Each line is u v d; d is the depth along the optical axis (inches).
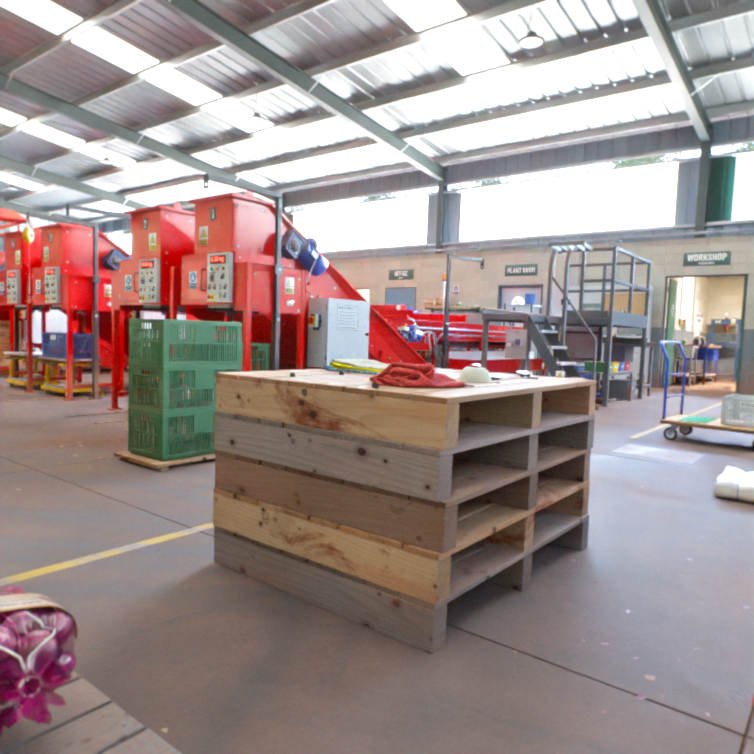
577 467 101.72
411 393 68.40
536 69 408.48
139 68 466.53
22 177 792.77
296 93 479.48
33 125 591.84
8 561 88.30
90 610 74.15
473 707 57.48
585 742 53.05
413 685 60.74
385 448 69.46
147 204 859.22
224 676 61.13
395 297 628.71
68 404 259.21
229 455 87.20
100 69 474.92
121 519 109.11
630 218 488.11
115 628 69.98
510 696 59.46
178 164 676.51
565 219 521.28
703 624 76.24
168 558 91.61
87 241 284.03
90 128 598.79
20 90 500.22
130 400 156.59
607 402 324.97
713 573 93.41
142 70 468.67
